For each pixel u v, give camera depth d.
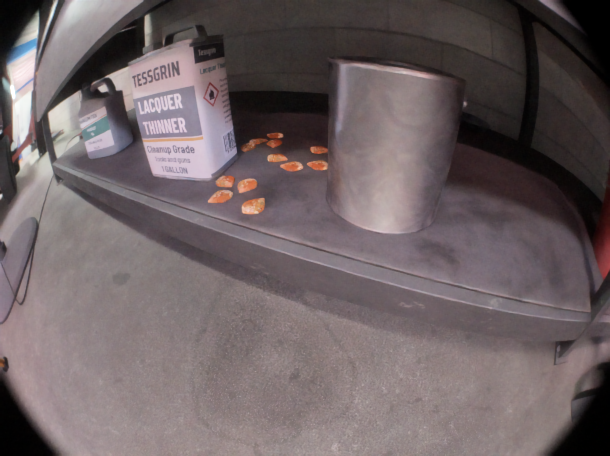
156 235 0.506
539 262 0.242
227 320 0.358
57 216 0.591
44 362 0.187
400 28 0.655
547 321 0.177
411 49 0.693
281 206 0.352
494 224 0.310
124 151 0.587
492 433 0.155
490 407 0.200
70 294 0.359
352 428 0.230
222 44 0.325
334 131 0.276
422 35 0.637
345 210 0.316
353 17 0.693
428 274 0.254
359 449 0.204
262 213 0.341
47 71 0.241
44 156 1.607
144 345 0.310
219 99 0.367
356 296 0.286
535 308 0.192
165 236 0.503
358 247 0.289
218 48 0.319
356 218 0.309
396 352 0.309
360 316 0.360
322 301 0.384
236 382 0.283
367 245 0.291
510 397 0.195
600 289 0.107
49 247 0.467
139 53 1.018
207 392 0.267
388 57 0.752
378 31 0.698
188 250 0.471
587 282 0.173
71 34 0.137
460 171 0.430
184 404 0.247
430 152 0.231
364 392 0.269
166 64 0.282
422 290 0.241
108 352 0.284
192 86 0.306
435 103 0.197
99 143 0.544
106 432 0.153
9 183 0.666
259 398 0.267
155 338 0.323
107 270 0.423
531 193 0.379
